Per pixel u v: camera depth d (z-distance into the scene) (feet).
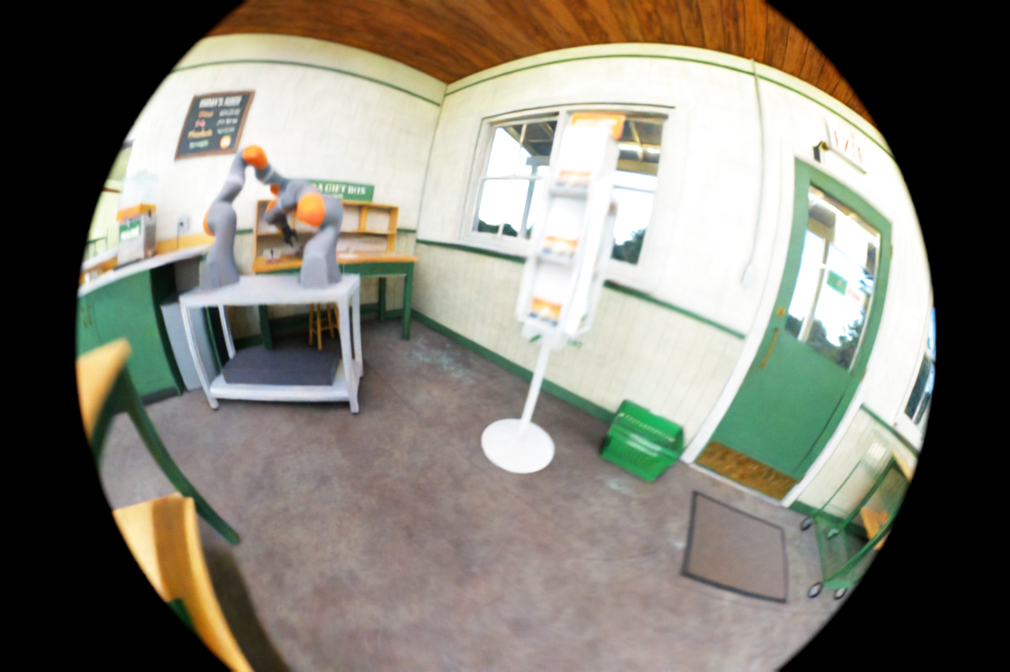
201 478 1.423
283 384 3.355
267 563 1.168
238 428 2.578
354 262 5.015
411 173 6.823
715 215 3.049
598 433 4.814
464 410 4.837
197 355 2.136
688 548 2.249
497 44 3.517
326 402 4.010
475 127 5.591
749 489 3.141
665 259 3.822
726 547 2.063
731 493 3.155
